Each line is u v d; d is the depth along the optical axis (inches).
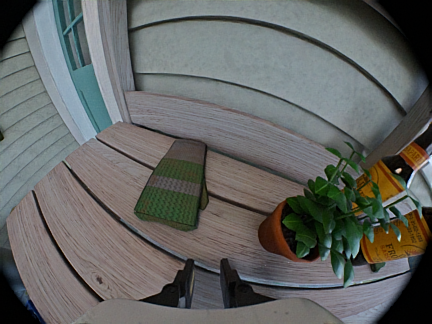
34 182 15.66
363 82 2.88
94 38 5.63
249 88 6.95
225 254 4.19
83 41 15.83
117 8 3.01
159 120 9.09
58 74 13.43
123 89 7.94
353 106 4.04
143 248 3.84
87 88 18.52
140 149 8.03
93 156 6.78
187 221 4.61
